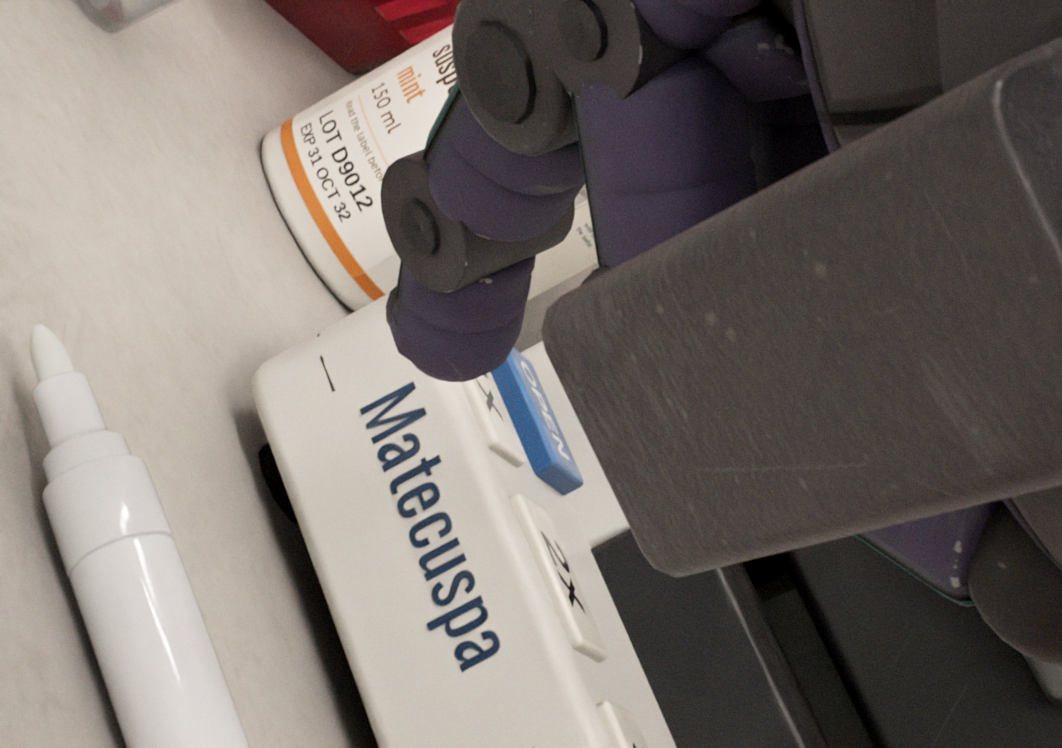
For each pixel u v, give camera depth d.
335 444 0.346
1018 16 0.089
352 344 0.351
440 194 0.157
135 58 0.422
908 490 0.073
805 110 0.134
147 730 0.253
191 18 0.482
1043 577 0.110
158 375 0.339
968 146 0.064
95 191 0.357
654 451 0.085
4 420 0.276
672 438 0.083
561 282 0.639
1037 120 0.064
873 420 0.073
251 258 0.426
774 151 0.137
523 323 0.640
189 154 0.422
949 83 0.093
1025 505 0.105
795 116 0.135
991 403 0.068
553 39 0.127
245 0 0.547
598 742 0.314
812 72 0.108
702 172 0.126
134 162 0.385
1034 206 0.063
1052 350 0.065
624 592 0.373
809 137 0.135
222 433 0.353
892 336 0.070
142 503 0.266
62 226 0.333
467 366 0.172
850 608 0.361
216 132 0.451
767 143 0.137
